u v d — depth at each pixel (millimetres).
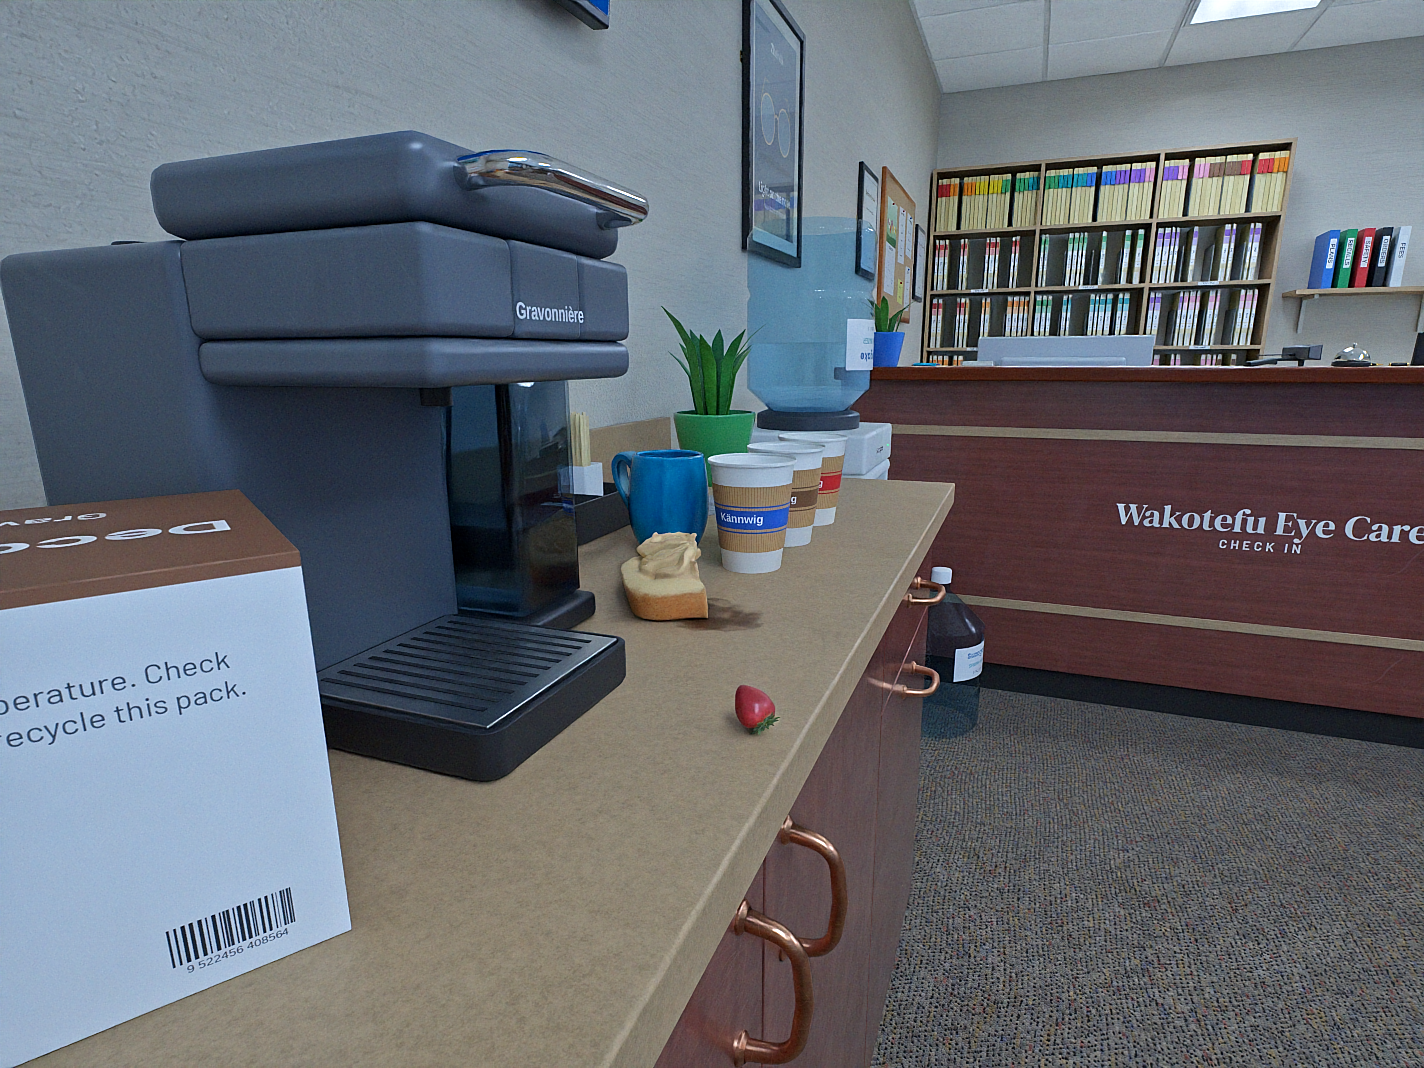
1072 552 2453
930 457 2547
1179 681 2424
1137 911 1597
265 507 426
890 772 1072
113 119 594
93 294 397
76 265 397
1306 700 2309
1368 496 2142
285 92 724
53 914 239
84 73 574
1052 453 2410
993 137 4813
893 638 987
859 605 681
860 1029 1003
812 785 618
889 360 2533
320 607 466
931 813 1941
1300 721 2340
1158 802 1984
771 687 514
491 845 349
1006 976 1432
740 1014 481
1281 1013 1348
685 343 1262
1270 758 2196
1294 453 2182
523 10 1034
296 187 337
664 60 1416
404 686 443
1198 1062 1256
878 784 972
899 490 1256
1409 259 4225
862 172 2928
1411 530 2124
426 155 319
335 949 288
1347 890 1656
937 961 1468
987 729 2374
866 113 2977
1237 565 2295
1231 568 2302
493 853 343
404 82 856
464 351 345
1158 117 4488
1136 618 2423
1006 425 2440
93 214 587
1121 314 4587
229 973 273
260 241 350
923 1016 1346
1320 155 4263
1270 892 1651
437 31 895
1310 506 2196
